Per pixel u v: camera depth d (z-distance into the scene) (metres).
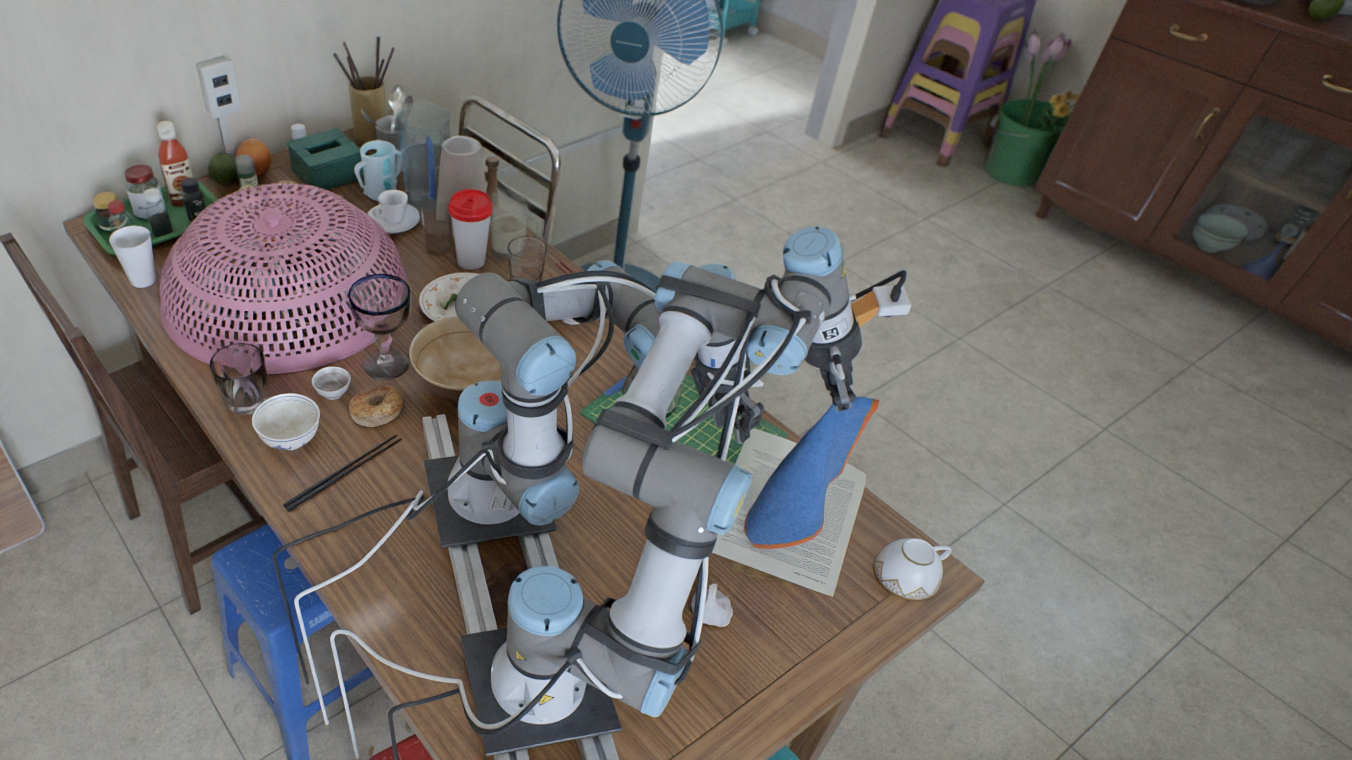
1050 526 2.463
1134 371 2.886
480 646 1.298
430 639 1.359
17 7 1.805
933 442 2.673
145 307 1.886
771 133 3.901
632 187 2.776
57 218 2.108
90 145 2.051
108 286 1.934
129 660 2.181
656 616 1.039
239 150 2.181
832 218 3.464
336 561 1.454
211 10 2.026
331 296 1.729
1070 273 3.236
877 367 2.894
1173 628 2.248
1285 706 2.108
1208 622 2.260
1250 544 2.424
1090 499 2.528
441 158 1.951
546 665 1.146
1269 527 2.463
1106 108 3.086
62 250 2.161
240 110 2.163
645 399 1.025
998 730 2.065
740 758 1.235
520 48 2.580
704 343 1.065
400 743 1.567
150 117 2.092
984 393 2.815
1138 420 2.738
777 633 1.367
